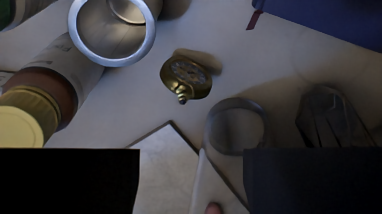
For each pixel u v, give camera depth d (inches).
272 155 2.88
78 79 9.67
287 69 11.79
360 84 11.79
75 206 2.14
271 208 2.87
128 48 9.68
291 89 12.03
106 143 13.34
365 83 11.76
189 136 12.97
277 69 11.82
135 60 8.99
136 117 12.86
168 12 11.41
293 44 11.48
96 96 12.67
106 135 13.22
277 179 2.77
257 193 3.20
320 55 11.54
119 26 11.09
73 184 2.11
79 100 9.55
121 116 12.89
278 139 12.74
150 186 13.54
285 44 11.50
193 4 11.26
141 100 12.60
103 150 2.59
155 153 12.99
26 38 12.09
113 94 12.60
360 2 10.16
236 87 12.15
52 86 8.84
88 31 9.48
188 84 10.14
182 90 10.11
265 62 11.76
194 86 10.31
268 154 2.97
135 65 12.14
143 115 12.80
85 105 12.84
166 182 13.42
